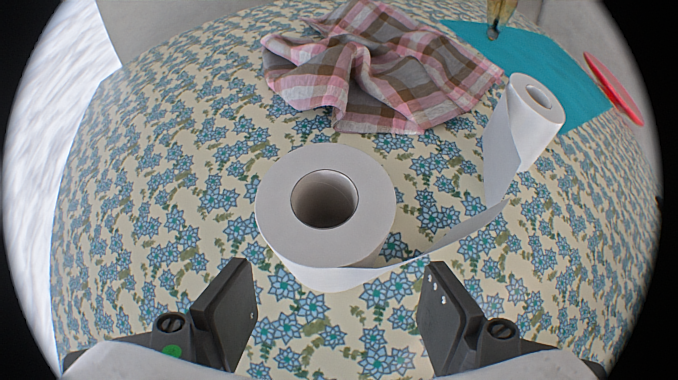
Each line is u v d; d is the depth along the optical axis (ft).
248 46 1.173
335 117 0.790
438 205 0.689
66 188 0.788
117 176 0.792
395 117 0.843
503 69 1.042
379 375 0.481
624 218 0.587
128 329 0.510
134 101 1.041
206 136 0.852
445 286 0.253
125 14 1.294
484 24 1.373
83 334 0.457
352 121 0.836
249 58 1.103
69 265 0.589
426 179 0.732
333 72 0.759
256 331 0.541
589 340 0.387
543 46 1.355
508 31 1.376
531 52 1.227
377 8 1.085
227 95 0.963
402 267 0.610
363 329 0.541
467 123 0.846
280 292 0.590
